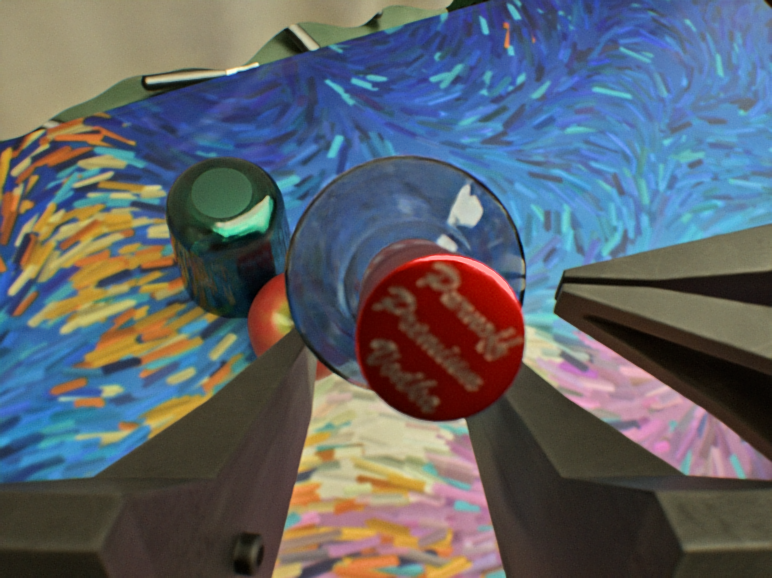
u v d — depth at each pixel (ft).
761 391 0.357
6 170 1.312
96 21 1.288
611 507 0.193
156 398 1.142
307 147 1.452
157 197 1.335
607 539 0.197
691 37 1.850
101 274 1.236
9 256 1.225
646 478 0.217
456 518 1.121
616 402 1.270
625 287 0.325
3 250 1.229
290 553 1.056
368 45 1.633
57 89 1.346
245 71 1.532
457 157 1.502
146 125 1.416
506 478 0.306
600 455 0.247
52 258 1.237
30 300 1.191
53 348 1.156
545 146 1.560
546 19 1.786
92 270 1.238
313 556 1.059
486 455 0.341
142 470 0.240
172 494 0.198
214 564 0.238
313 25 2.703
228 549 0.253
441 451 1.173
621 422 1.251
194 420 0.277
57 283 1.215
